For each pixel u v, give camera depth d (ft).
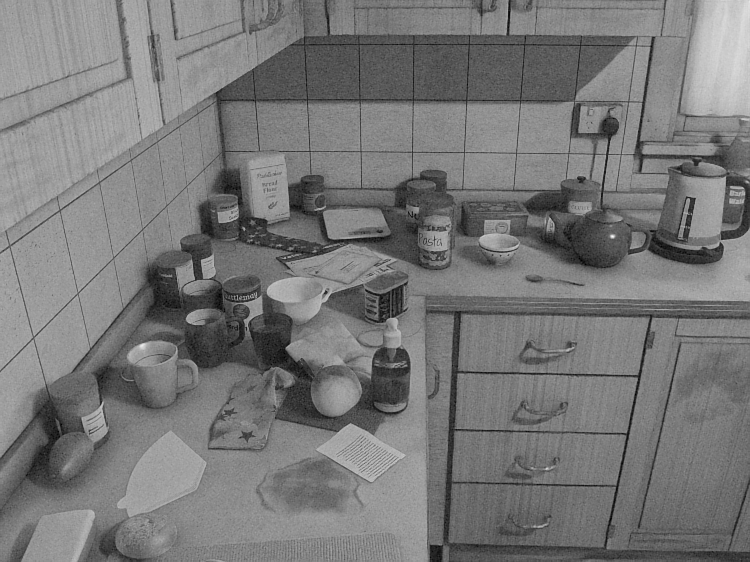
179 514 2.971
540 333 5.029
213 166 6.297
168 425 3.551
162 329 4.486
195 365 3.647
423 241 5.236
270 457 3.317
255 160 5.957
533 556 6.264
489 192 6.560
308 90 6.285
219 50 2.903
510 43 5.995
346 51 6.112
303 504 3.023
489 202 6.092
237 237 5.939
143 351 3.732
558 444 5.463
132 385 3.891
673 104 6.144
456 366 5.271
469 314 4.995
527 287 5.009
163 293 4.695
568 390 5.232
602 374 5.154
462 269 5.311
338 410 3.490
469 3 4.934
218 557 2.735
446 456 5.588
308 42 6.097
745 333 4.927
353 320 4.577
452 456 5.593
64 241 3.615
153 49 2.155
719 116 6.342
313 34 5.081
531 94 6.177
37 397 3.368
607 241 5.133
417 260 5.477
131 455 3.333
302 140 6.495
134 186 4.521
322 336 4.024
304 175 6.646
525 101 6.207
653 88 6.045
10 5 1.395
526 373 5.211
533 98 6.191
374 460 3.288
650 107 6.119
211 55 2.792
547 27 4.955
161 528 2.746
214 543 2.820
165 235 5.112
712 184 5.169
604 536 5.871
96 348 3.953
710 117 6.331
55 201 3.513
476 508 5.812
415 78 6.179
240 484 3.145
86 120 1.738
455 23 4.984
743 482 5.552
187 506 3.016
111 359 4.115
